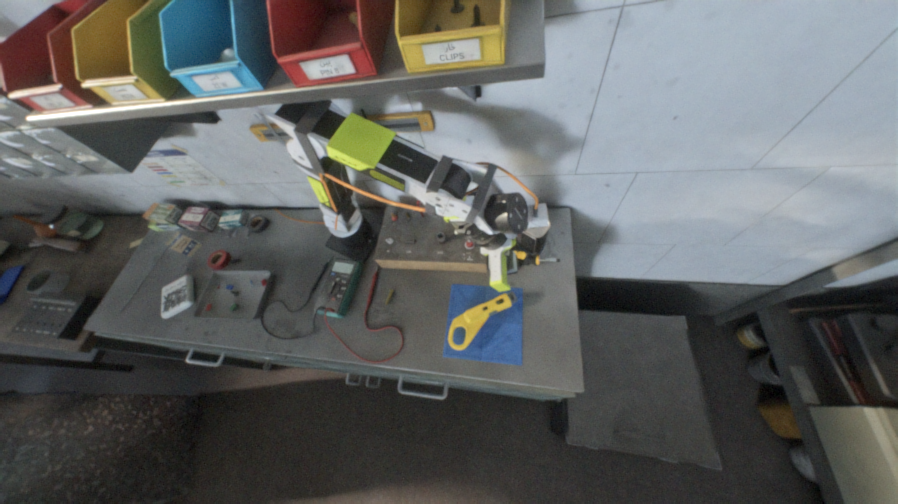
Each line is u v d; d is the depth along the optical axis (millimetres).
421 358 668
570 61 460
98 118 447
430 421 1399
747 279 1029
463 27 342
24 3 490
